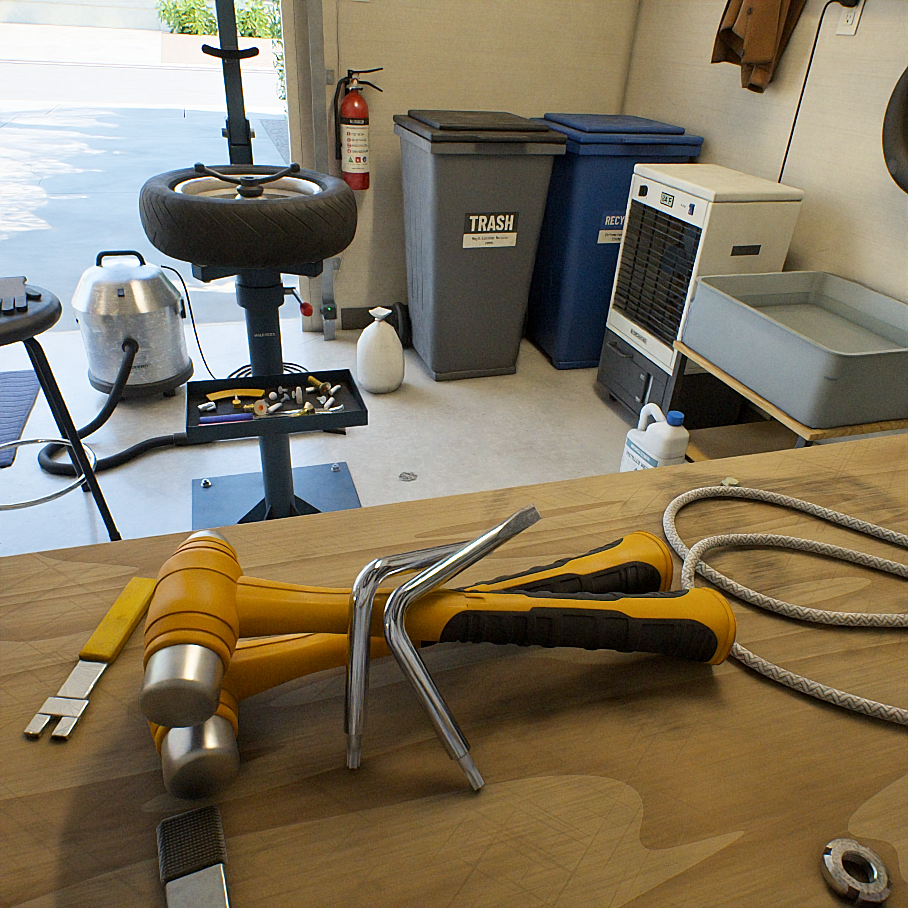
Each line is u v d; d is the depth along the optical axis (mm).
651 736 365
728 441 2163
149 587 428
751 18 2042
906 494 579
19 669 380
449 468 2223
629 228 2373
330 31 2556
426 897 292
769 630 436
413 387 2704
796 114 2021
